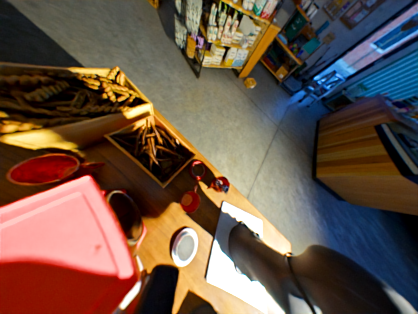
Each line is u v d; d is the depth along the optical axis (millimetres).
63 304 178
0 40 1118
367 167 1859
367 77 4161
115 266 197
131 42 1690
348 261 268
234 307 445
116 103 431
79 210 204
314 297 273
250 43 2194
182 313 388
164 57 1878
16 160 381
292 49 3147
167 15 2365
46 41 1240
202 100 1864
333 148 2442
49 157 346
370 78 4153
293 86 4241
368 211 2464
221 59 2252
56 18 1374
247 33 1925
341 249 1764
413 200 1752
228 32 1725
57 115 359
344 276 254
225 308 434
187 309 394
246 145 1875
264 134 2242
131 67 1519
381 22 3707
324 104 4632
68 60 1240
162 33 2092
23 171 328
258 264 371
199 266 437
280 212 1592
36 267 180
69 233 194
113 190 342
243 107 2321
